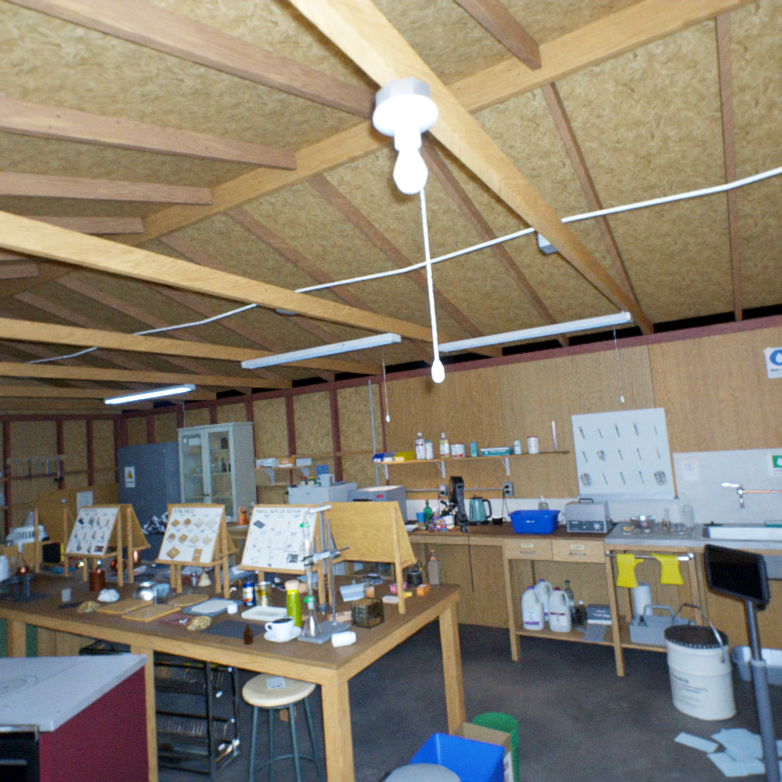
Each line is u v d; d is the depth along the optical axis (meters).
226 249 3.697
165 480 6.393
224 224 3.426
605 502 3.930
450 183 2.811
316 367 4.598
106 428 7.577
